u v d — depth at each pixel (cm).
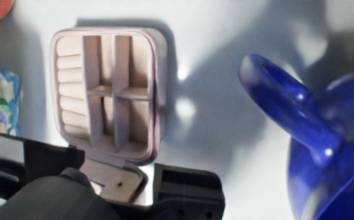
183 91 19.5
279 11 15.4
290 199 10.9
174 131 20.9
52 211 6.8
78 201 8.1
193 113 19.8
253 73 8.8
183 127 20.5
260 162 19.5
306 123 7.7
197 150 20.8
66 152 16.1
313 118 7.7
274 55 16.5
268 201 20.4
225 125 19.4
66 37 18.8
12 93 23.3
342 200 14.7
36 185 8.3
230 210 21.9
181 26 17.8
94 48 19.5
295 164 10.5
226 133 19.5
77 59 19.1
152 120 18.3
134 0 18.2
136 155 20.1
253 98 8.6
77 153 17.7
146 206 10.4
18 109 26.7
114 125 19.5
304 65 16.1
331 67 15.4
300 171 9.9
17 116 24.4
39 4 20.9
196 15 17.2
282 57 16.4
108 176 18.9
